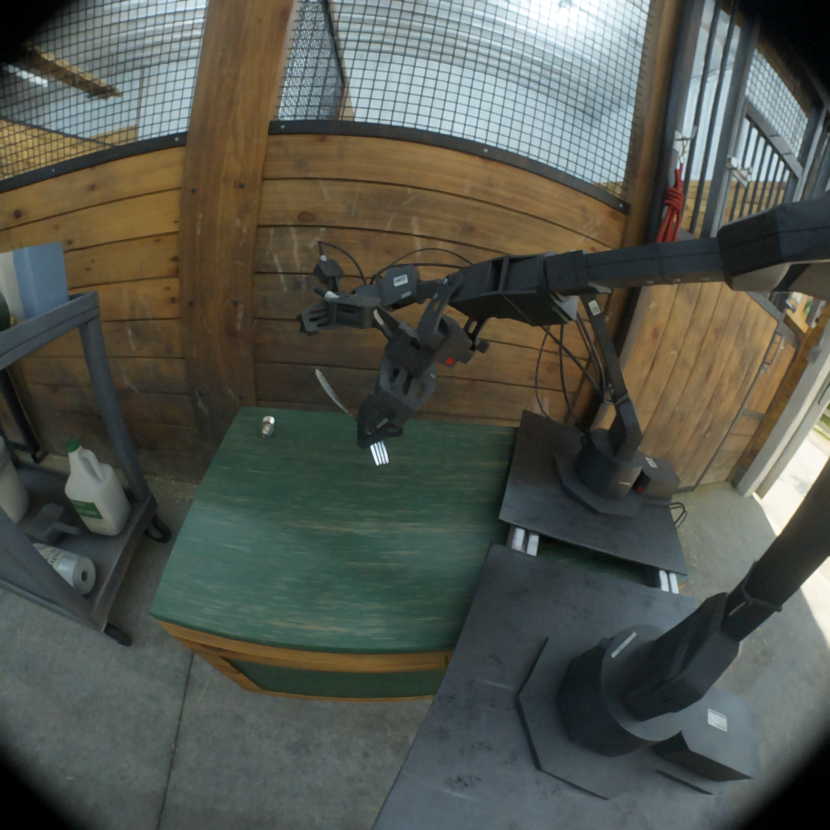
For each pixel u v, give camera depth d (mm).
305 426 654
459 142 625
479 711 216
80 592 430
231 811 277
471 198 722
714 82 1101
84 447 986
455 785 149
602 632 283
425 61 2456
